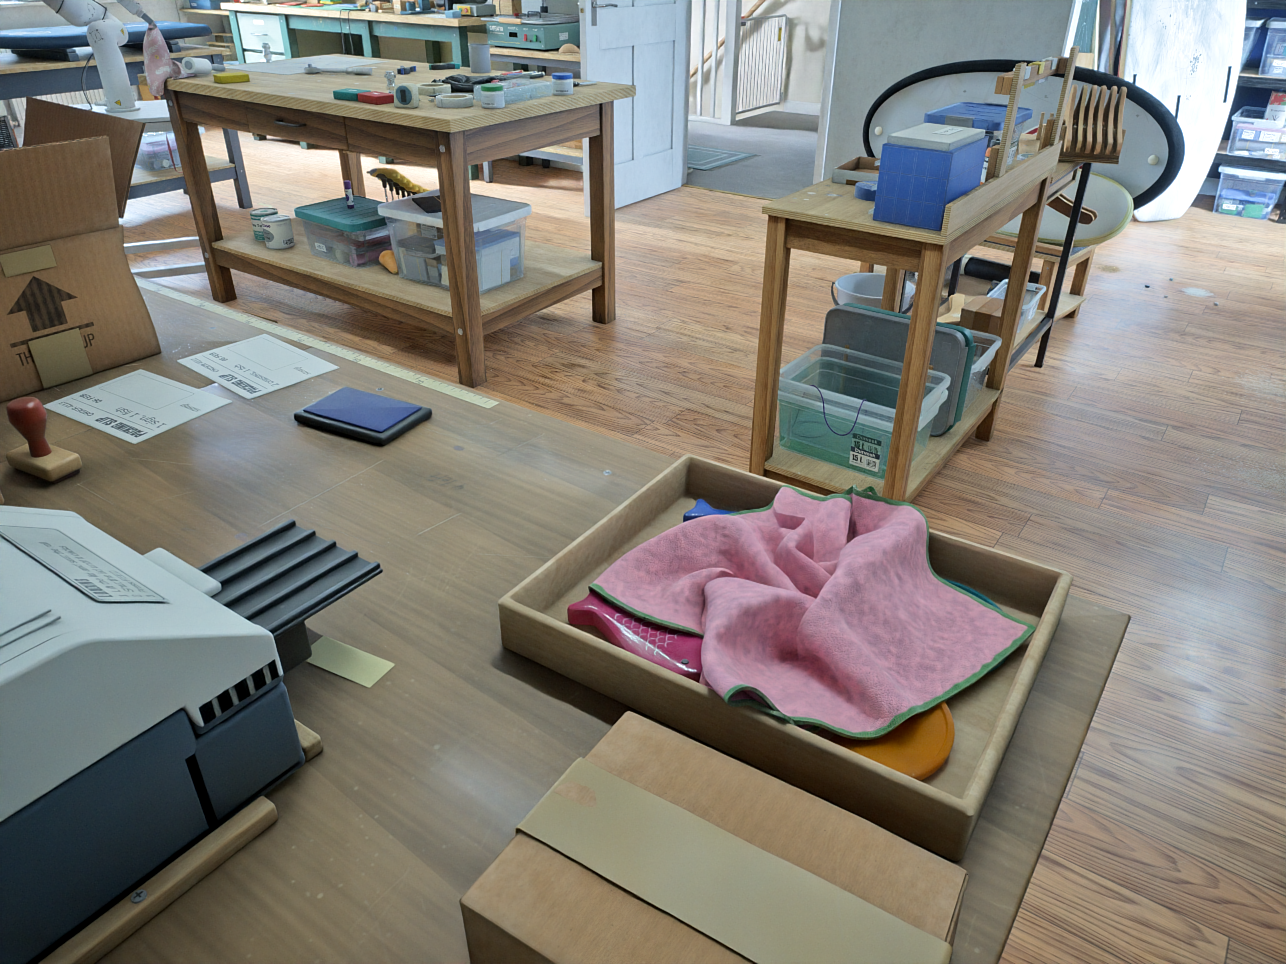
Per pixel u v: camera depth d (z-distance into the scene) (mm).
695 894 381
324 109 2847
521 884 386
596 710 549
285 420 874
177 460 805
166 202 5179
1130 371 3242
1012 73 1947
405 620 619
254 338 1049
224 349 1020
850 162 2268
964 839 450
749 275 4134
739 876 389
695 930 369
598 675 553
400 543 698
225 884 446
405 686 565
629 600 604
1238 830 1563
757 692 490
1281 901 1447
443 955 416
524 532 712
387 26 5596
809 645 549
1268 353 3397
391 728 535
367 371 974
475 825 477
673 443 2749
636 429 2825
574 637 551
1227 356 3368
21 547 455
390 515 732
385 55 6538
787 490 688
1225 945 1382
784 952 359
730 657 540
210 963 411
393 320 3611
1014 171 2075
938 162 1780
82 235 910
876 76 4660
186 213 4977
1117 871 1492
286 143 6683
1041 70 2106
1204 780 1656
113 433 846
